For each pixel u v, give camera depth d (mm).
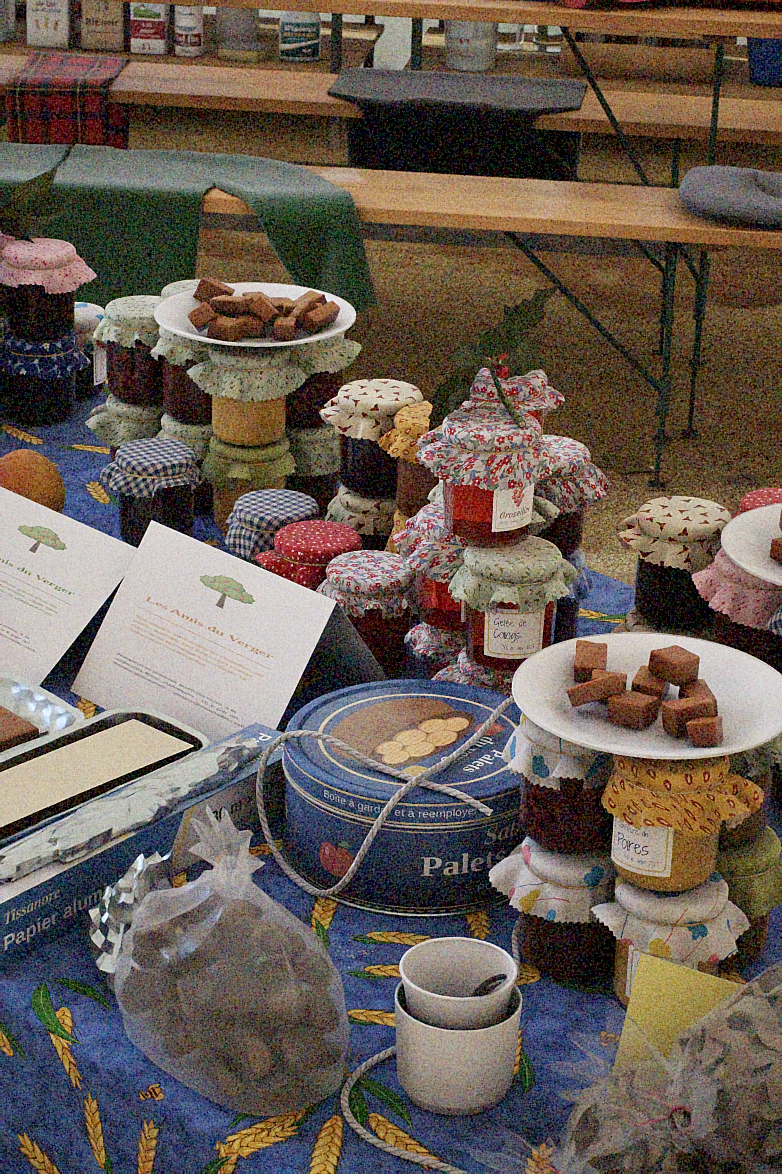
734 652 1757
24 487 2352
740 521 1970
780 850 1734
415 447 2179
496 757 1829
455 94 5238
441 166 5170
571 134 5397
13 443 2604
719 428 4928
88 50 6779
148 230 4557
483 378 2022
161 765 1938
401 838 1778
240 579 2036
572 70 6666
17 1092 1713
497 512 1929
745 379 5187
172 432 2416
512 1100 1608
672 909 1650
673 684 1702
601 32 6619
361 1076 1626
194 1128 1581
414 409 2211
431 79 5337
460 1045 1562
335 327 2371
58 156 4728
